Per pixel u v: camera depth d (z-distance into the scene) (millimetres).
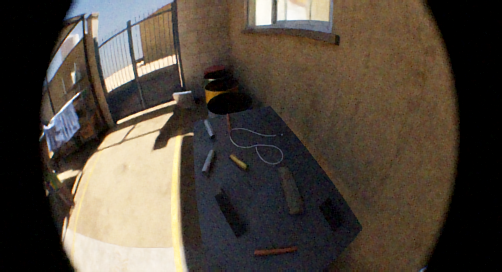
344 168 518
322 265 280
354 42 336
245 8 1252
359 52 331
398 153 241
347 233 340
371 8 199
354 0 247
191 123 2018
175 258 685
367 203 378
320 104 621
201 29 2022
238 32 1639
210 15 1931
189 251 755
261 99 1367
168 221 911
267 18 1400
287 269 294
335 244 324
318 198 477
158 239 765
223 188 530
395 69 206
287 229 400
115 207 832
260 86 1325
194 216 988
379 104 305
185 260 693
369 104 349
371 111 346
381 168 318
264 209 463
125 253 539
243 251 349
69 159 983
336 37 389
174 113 2281
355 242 413
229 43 2270
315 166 603
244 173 589
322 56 524
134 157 1428
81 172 937
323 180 540
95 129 1571
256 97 1492
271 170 599
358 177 436
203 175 575
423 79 105
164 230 840
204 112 2258
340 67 444
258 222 426
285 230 398
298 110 818
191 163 1430
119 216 780
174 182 1224
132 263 506
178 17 1719
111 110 1894
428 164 108
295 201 458
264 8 1313
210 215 440
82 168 1007
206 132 804
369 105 350
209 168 578
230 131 766
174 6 1570
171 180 1239
